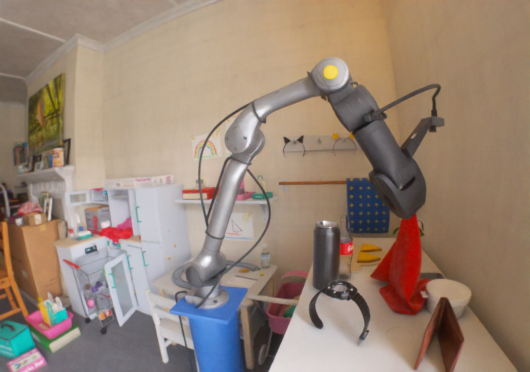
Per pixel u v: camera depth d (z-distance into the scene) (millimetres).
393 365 283
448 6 407
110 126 1895
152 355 1163
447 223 571
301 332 396
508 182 302
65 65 1669
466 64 396
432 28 528
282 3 1249
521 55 229
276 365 318
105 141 1941
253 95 1401
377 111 348
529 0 185
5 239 1132
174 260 1525
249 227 1521
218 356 569
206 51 1472
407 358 290
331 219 1334
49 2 1049
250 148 482
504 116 298
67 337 1148
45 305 1245
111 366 1028
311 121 1303
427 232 737
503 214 316
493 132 338
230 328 584
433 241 674
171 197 1517
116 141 1882
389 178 399
